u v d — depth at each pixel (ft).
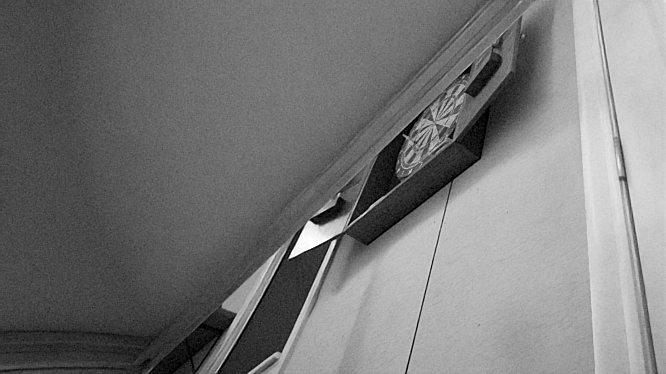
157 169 2.603
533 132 4.166
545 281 2.880
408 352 3.501
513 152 4.217
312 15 2.021
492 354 2.825
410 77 2.170
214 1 2.010
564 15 5.341
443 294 3.641
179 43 2.138
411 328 3.678
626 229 2.614
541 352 2.552
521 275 3.085
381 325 4.065
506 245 3.419
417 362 3.339
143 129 2.442
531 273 3.023
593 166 3.133
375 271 4.870
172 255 3.028
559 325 2.578
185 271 3.120
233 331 7.504
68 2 2.054
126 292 3.233
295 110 2.315
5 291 3.137
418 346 3.454
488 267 3.418
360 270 5.188
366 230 5.327
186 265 3.084
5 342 3.320
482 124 4.989
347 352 4.222
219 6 2.022
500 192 3.953
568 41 4.813
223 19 2.056
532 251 3.154
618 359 2.133
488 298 3.194
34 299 3.203
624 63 3.768
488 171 4.356
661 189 2.656
